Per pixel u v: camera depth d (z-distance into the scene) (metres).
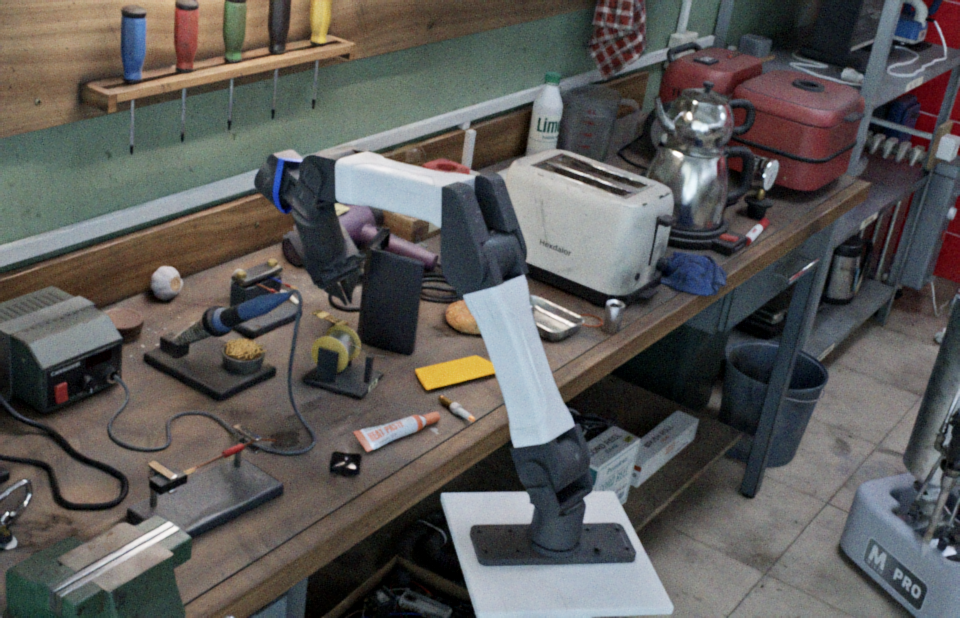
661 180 2.386
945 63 3.768
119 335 1.673
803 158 2.661
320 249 1.702
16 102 1.630
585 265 2.105
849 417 3.736
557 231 2.118
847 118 2.686
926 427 2.884
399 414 1.728
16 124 1.642
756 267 2.427
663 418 3.228
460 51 2.471
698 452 3.101
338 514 1.506
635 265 2.088
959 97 4.595
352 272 1.747
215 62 1.868
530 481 1.514
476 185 1.517
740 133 2.421
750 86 2.710
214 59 1.881
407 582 2.402
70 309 1.670
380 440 1.647
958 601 2.765
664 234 2.142
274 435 1.638
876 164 4.125
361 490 1.556
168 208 1.936
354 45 2.062
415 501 1.611
